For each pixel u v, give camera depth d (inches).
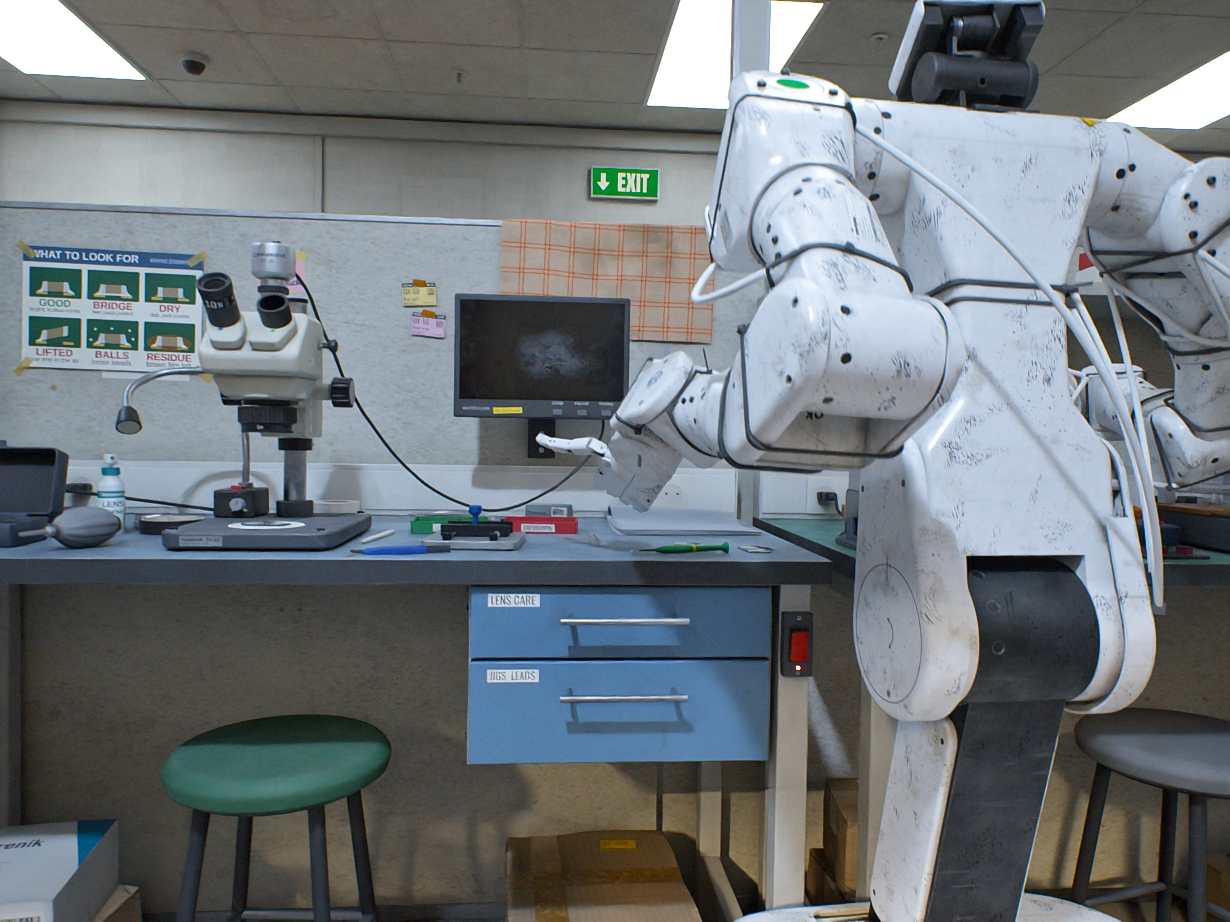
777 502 65.63
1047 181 33.24
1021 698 32.02
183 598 64.47
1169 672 70.88
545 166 197.25
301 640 65.26
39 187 188.83
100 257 62.97
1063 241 33.16
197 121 189.22
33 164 188.57
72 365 63.07
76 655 64.01
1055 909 40.93
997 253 32.62
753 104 28.22
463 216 196.18
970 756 32.60
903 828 35.76
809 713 68.60
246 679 65.04
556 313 57.95
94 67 168.89
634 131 196.80
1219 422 38.98
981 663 30.71
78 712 64.16
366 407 65.04
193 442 64.14
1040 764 33.27
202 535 43.46
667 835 68.03
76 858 52.53
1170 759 50.75
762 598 44.13
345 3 142.12
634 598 43.60
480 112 189.10
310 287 64.41
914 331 23.88
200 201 191.56
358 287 64.69
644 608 43.66
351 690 65.69
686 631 43.87
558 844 60.36
